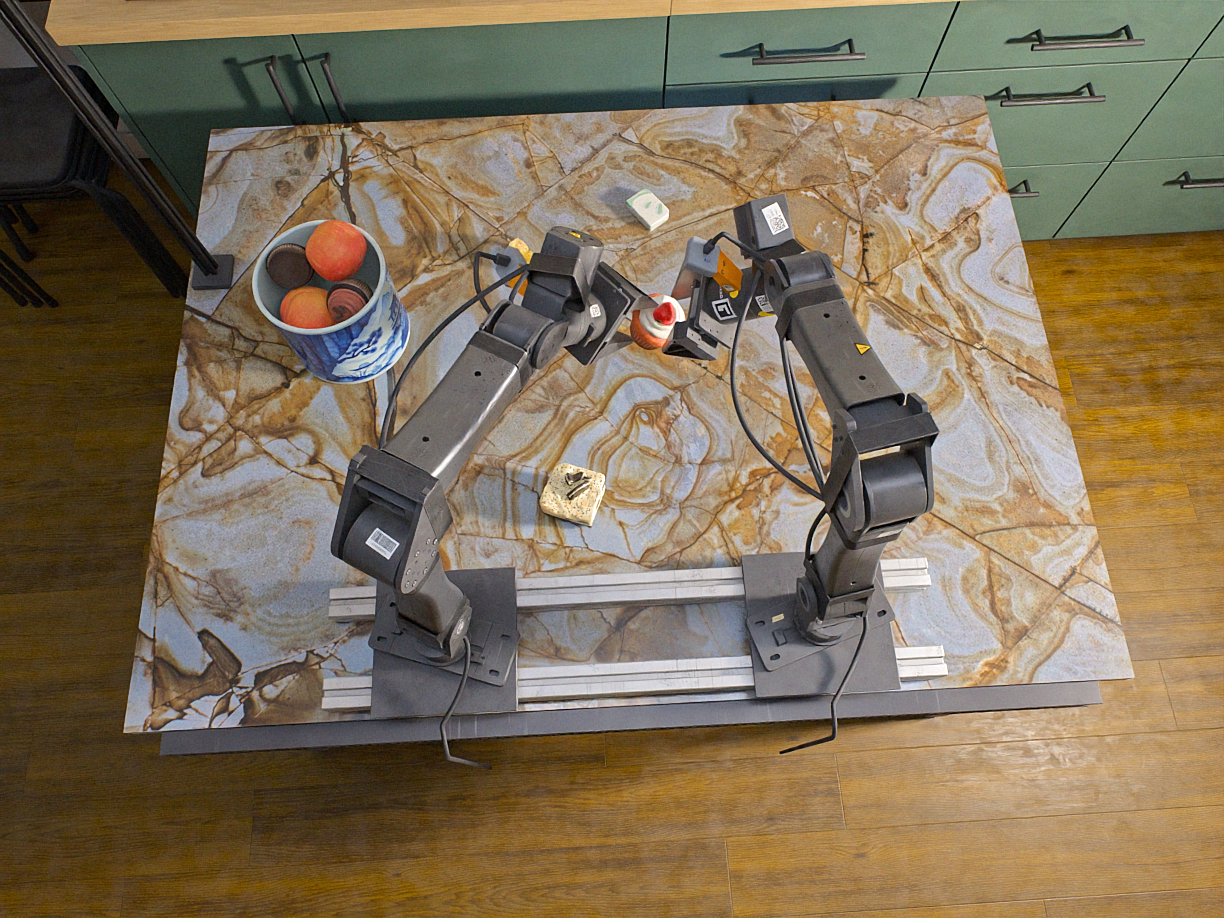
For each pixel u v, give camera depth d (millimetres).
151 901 1774
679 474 1307
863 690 1147
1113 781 1847
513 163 1517
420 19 1463
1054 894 1770
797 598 1108
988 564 1255
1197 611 1976
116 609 1990
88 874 1792
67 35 1450
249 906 1769
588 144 1531
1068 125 1827
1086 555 1259
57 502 2084
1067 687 1195
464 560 1261
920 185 1496
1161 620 1969
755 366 1372
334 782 1854
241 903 1772
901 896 1770
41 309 2277
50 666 1945
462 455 825
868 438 787
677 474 1307
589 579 1209
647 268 1438
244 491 1301
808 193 1491
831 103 1561
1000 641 1215
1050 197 2053
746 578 1202
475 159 1521
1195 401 2164
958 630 1221
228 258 1436
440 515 817
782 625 1169
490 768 1478
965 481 1301
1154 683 1919
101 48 1503
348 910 1766
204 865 1797
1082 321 2248
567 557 1262
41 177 1746
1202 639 1953
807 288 913
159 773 1862
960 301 1413
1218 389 2176
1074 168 1960
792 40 1576
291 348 1323
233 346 1390
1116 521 2053
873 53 1615
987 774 1853
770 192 1492
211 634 1225
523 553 1265
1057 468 1308
